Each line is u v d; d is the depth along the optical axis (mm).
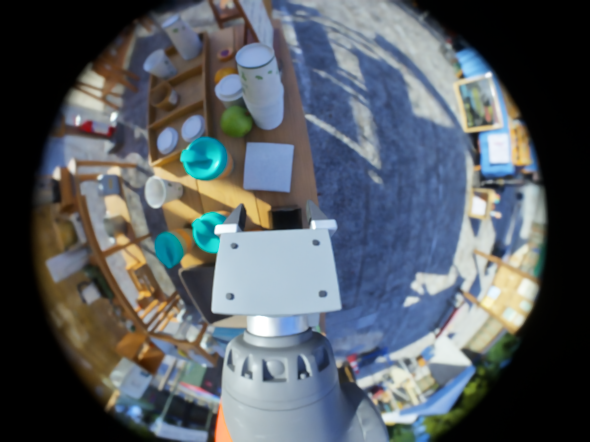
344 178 1173
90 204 1017
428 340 2765
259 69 116
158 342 897
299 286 104
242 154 325
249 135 311
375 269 1487
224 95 220
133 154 945
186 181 335
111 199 853
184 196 347
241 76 132
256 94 168
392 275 1534
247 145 304
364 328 1881
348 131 1038
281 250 120
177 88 235
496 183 821
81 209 408
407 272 1543
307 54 766
